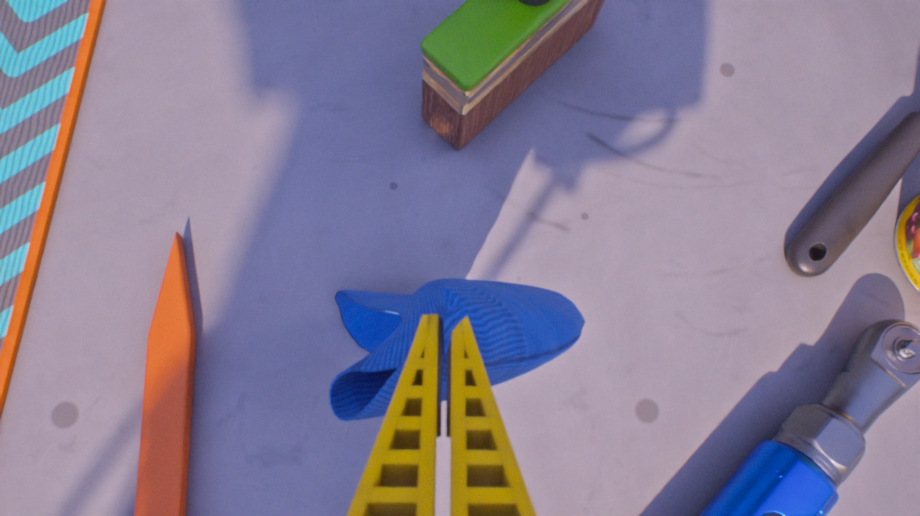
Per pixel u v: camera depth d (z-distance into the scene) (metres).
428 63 0.336
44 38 0.399
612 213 0.402
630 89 0.419
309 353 0.375
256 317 0.378
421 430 0.145
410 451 0.141
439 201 0.398
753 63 0.428
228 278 0.381
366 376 0.214
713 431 0.380
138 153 0.393
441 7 0.423
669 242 0.401
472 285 0.201
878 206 0.396
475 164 0.403
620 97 0.418
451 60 0.323
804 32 0.434
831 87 0.427
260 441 0.365
